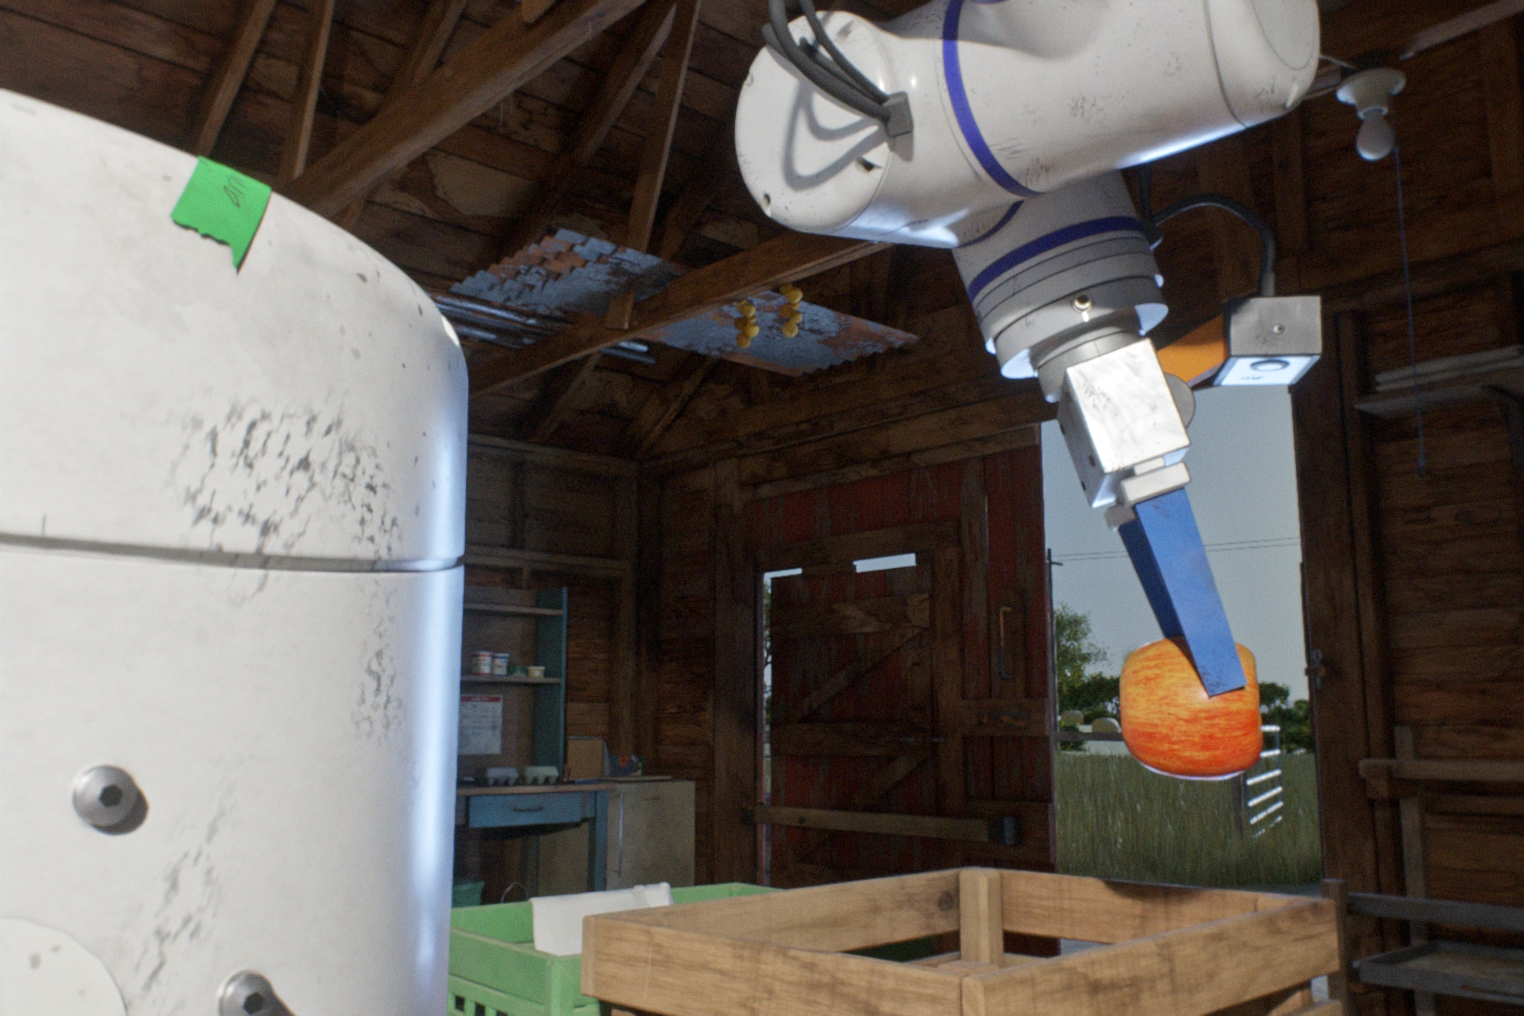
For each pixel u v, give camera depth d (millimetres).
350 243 142
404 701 146
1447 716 3502
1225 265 3962
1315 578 3721
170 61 4016
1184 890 874
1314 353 658
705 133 4993
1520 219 3396
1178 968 668
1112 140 540
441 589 158
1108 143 542
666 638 6087
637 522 6194
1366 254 3690
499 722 5543
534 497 5926
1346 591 3651
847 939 884
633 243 4228
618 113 4600
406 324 149
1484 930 3378
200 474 119
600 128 4619
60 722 107
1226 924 713
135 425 115
